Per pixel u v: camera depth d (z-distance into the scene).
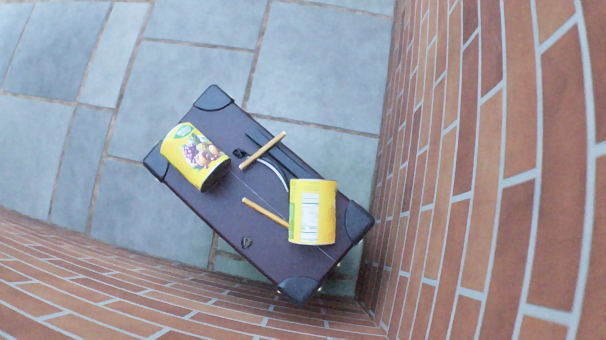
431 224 0.580
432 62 0.737
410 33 1.022
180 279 0.920
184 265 1.213
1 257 0.542
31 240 0.815
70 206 1.272
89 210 1.272
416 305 0.560
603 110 0.210
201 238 1.249
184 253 1.240
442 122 0.616
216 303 0.733
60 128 1.333
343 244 0.689
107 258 0.930
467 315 0.373
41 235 0.947
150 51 1.384
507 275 0.312
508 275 0.310
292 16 1.402
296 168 0.703
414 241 0.656
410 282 0.623
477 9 0.497
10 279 0.445
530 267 0.276
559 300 0.223
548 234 0.260
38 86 1.371
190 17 1.409
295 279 0.674
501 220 0.349
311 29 1.389
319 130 1.314
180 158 0.651
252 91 1.345
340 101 1.332
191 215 1.264
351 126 1.314
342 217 0.698
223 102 0.739
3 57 1.408
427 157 0.676
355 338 0.640
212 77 1.357
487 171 0.406
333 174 1.284
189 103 1.340
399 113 1.024
